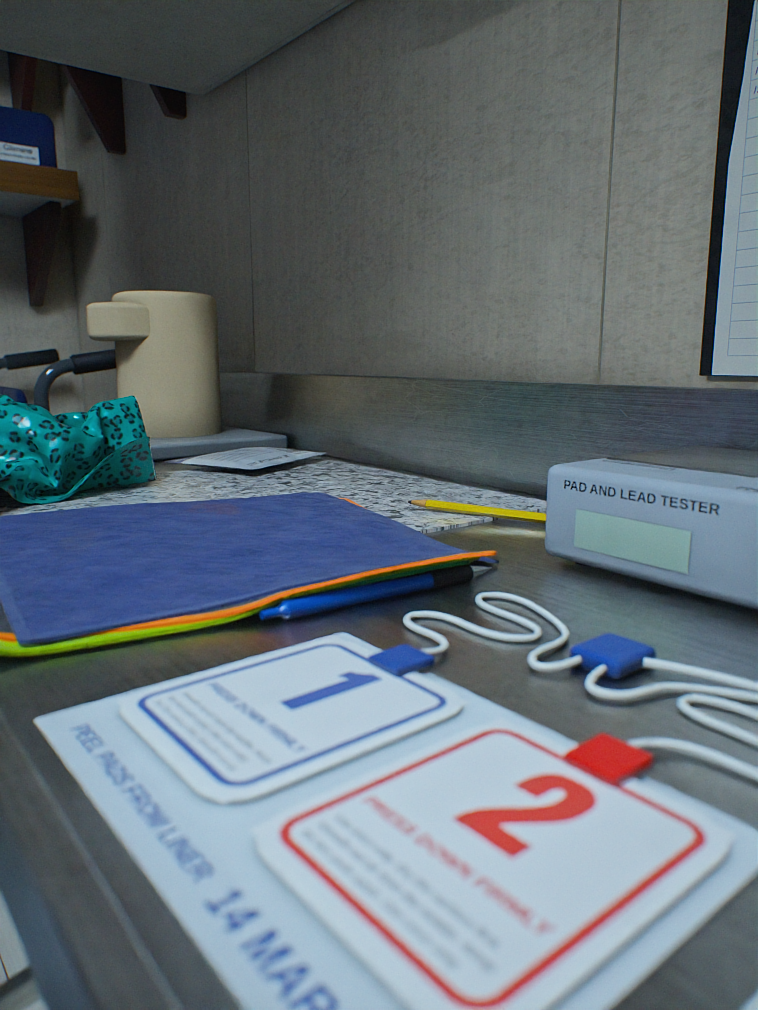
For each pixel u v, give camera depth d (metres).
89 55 0.954
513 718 0.253
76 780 0.218
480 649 0.316
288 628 0.340
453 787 0.208
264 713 0.251
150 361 0.926
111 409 0.695
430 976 0.145
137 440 0.657
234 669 0.286
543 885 0.170
